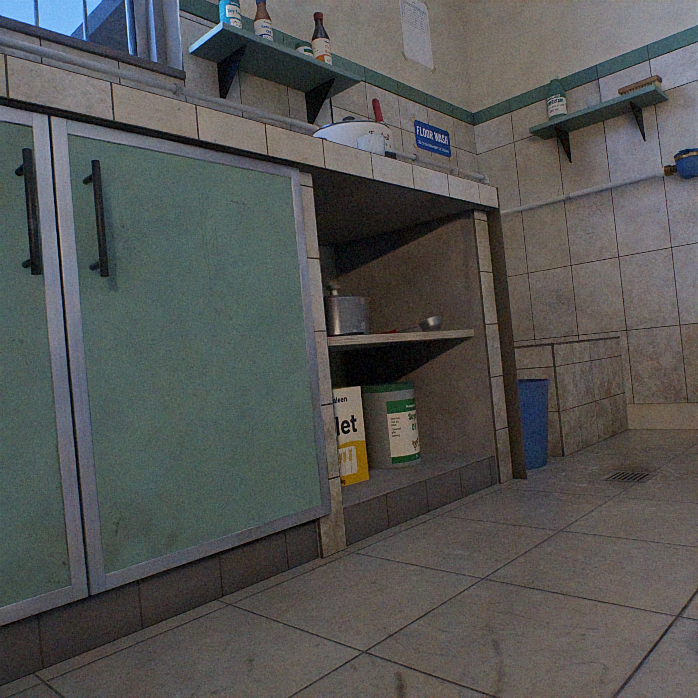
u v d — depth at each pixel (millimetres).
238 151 1098
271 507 1091
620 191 2436
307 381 1179
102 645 886
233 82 1856
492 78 2809
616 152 2438
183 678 768
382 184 1397
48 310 837
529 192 2706
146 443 929
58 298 848
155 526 928
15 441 795
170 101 986
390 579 1051
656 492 1443
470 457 1715
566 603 883
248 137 1098
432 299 1832
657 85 2217
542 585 958
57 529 824
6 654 793
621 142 2422
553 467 1853
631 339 2437
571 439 2054
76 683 777
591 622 814
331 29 2214
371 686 709
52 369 834
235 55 1750
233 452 1042
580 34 2517
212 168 1059
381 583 1036
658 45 2303
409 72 2547
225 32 1649
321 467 1183
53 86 849
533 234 2704
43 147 849
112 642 894
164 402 956
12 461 790
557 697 648
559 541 1162
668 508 1302
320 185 1358
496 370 1733
